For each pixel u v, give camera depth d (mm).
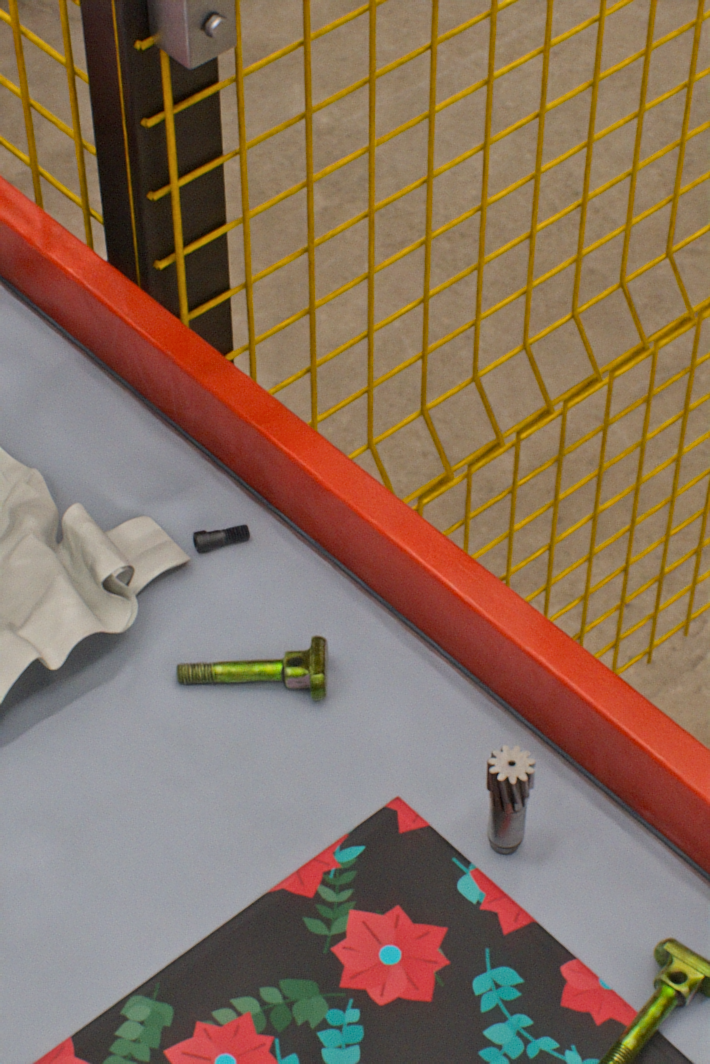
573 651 1050
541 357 2576
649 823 1045
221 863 1029
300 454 1131
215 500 1173
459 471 2462
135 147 1254
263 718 1082
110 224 1322
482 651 1082
